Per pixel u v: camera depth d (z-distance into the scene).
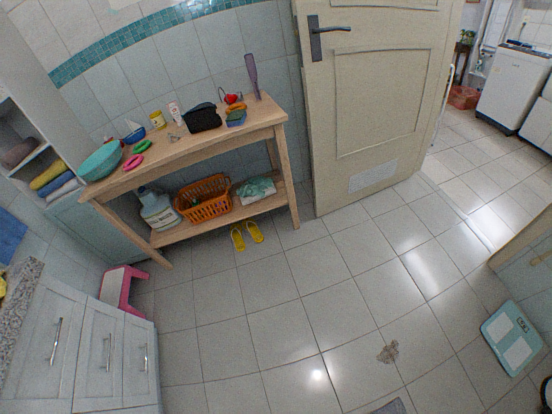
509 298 0.699
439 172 1.381
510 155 1.339
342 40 0.596
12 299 0.294
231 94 0.903
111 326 0.642
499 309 0.673
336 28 0.513
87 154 0.825
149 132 0.950
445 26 0.609
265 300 1.041
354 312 0.912
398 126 0.990
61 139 0.651
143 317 1.037
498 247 0.889
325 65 0.655
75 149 0.739
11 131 0.604
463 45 1.726
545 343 0.499
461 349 0.650
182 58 0.781
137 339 0.752
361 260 1.083
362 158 1.075
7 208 0.567
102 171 0.678
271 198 1.198
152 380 0.694
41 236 0.733
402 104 0.889
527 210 0.963
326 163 1.013
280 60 0.916
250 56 0.724
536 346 0.499
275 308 1.004
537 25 0.965
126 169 0.690
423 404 0.557
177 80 0.849
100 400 0.417
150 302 1.125
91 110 0.778
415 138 1.107
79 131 0.778
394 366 0.702
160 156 0.713
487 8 1.264
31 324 0.334
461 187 1.242
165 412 0.691
